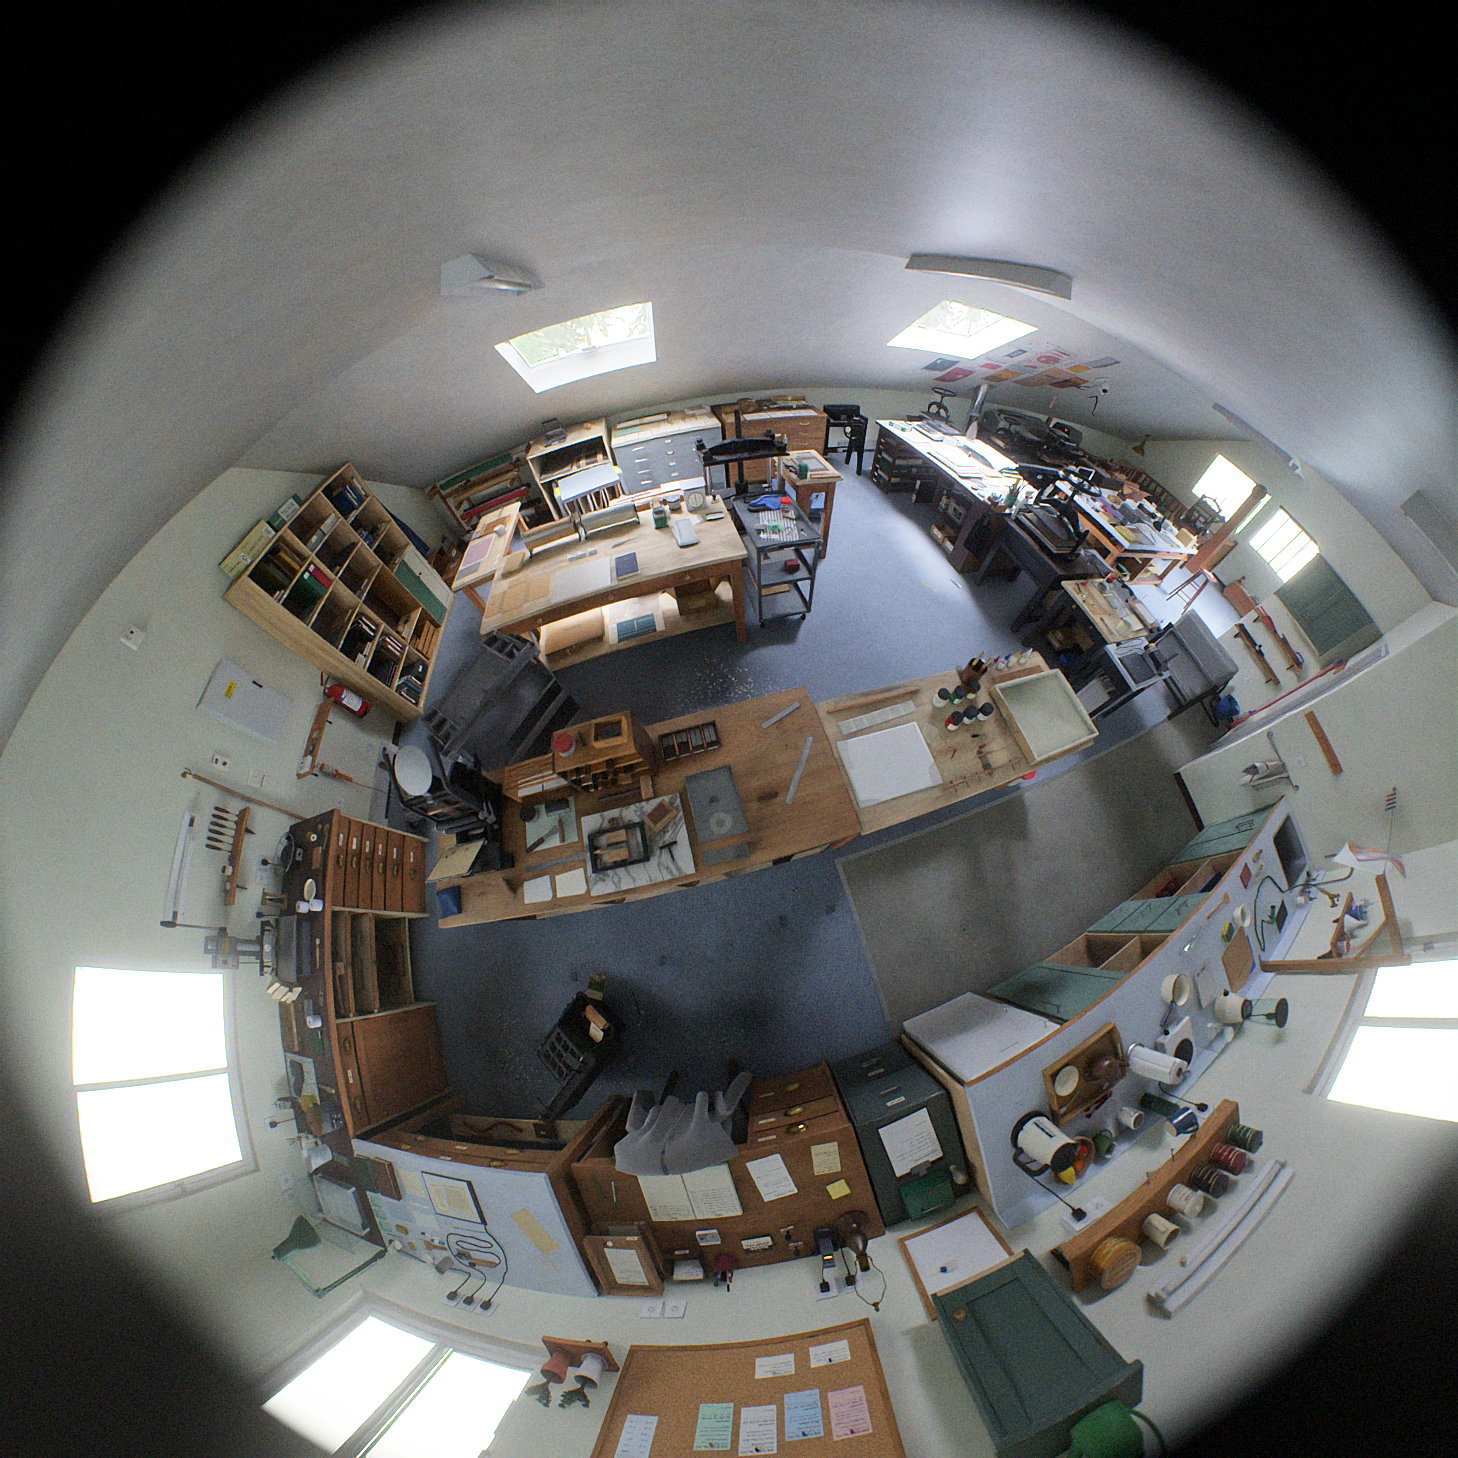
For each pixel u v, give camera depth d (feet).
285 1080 2.234
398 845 6.160
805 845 4.278
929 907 6.417
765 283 4.682
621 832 4.261
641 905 6.660
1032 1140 2.204
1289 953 2.228
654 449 10.479
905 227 1.799
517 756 5.962
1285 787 3.741
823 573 10.368
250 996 2.399
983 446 9.409
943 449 9.682
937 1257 1.708
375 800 7.196
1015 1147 2.350
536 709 6.695
